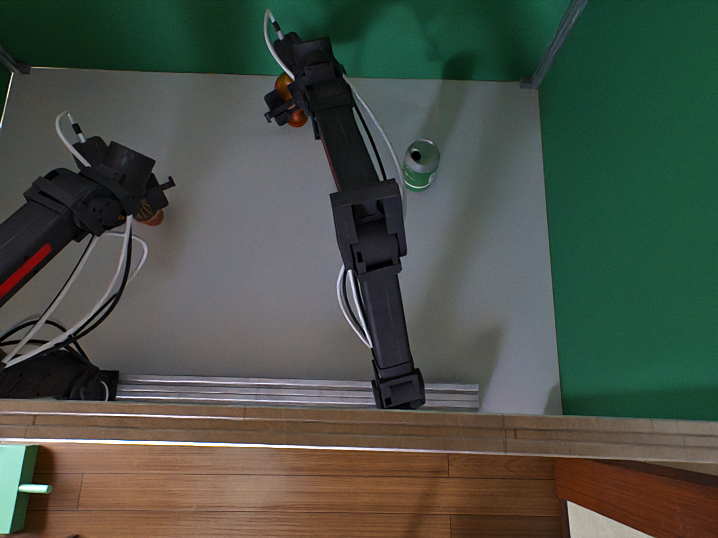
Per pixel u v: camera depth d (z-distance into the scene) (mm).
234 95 1131
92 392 837
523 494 1595
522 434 260
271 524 1572
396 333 744
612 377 770
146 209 979
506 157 1090
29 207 611
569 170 950
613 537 1264
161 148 1095
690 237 600
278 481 1604
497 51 1049
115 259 1028
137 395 927
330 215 1054
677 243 624
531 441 255
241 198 1064
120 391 929
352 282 757
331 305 1003
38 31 1038
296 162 1087
